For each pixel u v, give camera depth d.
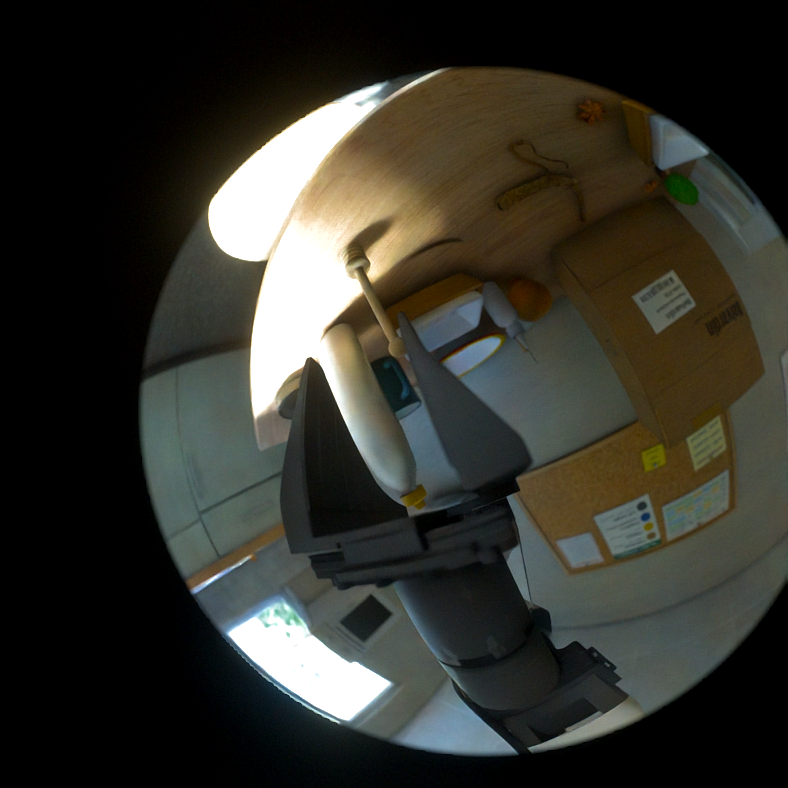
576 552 0.716
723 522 0.414
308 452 0.064
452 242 0.175
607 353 0.402
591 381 0.574
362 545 0.051
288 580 0.559
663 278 0.208
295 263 0.089
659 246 0.192
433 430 0.856
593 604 0.766
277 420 0.242
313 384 0.078
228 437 0.373
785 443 0.215
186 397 0.210
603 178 0.121
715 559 0.427
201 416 0.275
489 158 0.084
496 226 0.177
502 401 0.704
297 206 0.050
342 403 0.187
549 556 0.790
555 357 0.600
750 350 0.156
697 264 0.170
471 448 0.060
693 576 0.489
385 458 0.184
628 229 0.205
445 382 0.069
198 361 0.272
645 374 0.259
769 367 0.247
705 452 0.437
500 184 0.117
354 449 0.102
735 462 0.371
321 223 0.076
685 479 0.484
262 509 0.400
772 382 0.247
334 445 0.084
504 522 0.059
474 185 0.111
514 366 0.658
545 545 0.783
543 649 0.058
